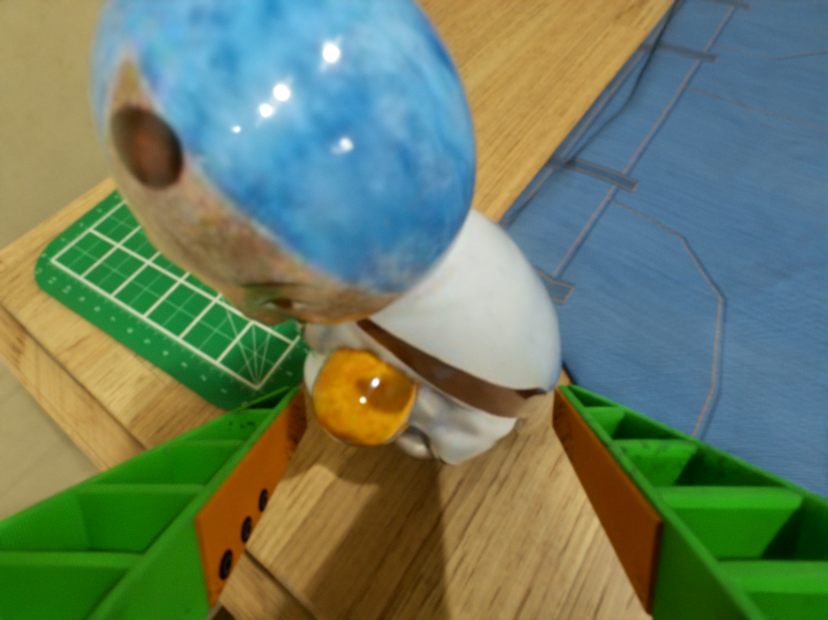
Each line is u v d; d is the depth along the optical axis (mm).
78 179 338
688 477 80
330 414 82
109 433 205
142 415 185
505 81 298
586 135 259
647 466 80
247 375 190
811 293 191
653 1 343
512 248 85
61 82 300
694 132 250
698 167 235
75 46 297
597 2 348
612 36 320
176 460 85
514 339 85
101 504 70
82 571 54
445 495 161
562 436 103
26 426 402
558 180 235
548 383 111
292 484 167
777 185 226
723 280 197
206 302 212
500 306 79
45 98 297
